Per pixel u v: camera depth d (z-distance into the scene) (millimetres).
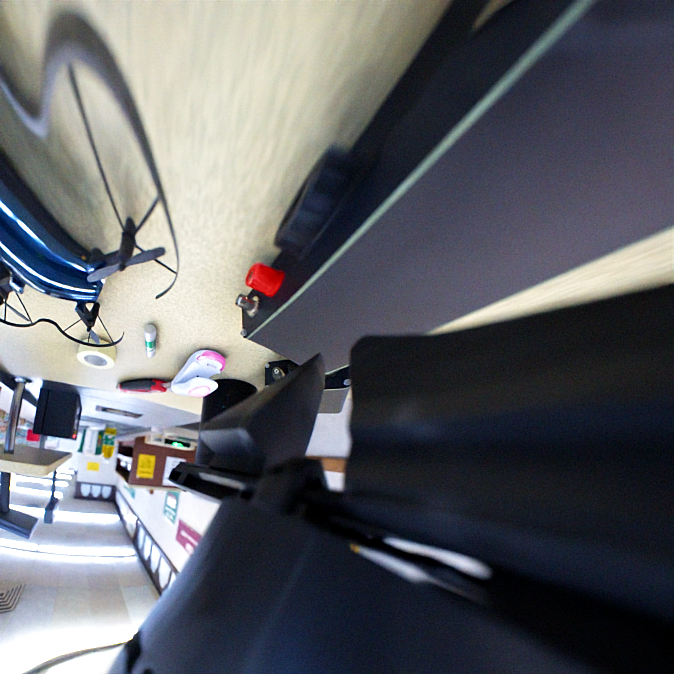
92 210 78
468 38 52
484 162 50
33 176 76
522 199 56
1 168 69
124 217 77
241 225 75
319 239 62
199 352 211
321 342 92
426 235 57
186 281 112
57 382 410
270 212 72
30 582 2589
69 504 7438
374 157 57
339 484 948
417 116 53
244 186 68
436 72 54
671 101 52
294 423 68
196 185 68
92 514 6859
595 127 51
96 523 6093
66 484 10467
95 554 4085
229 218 73
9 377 381
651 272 111
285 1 55
